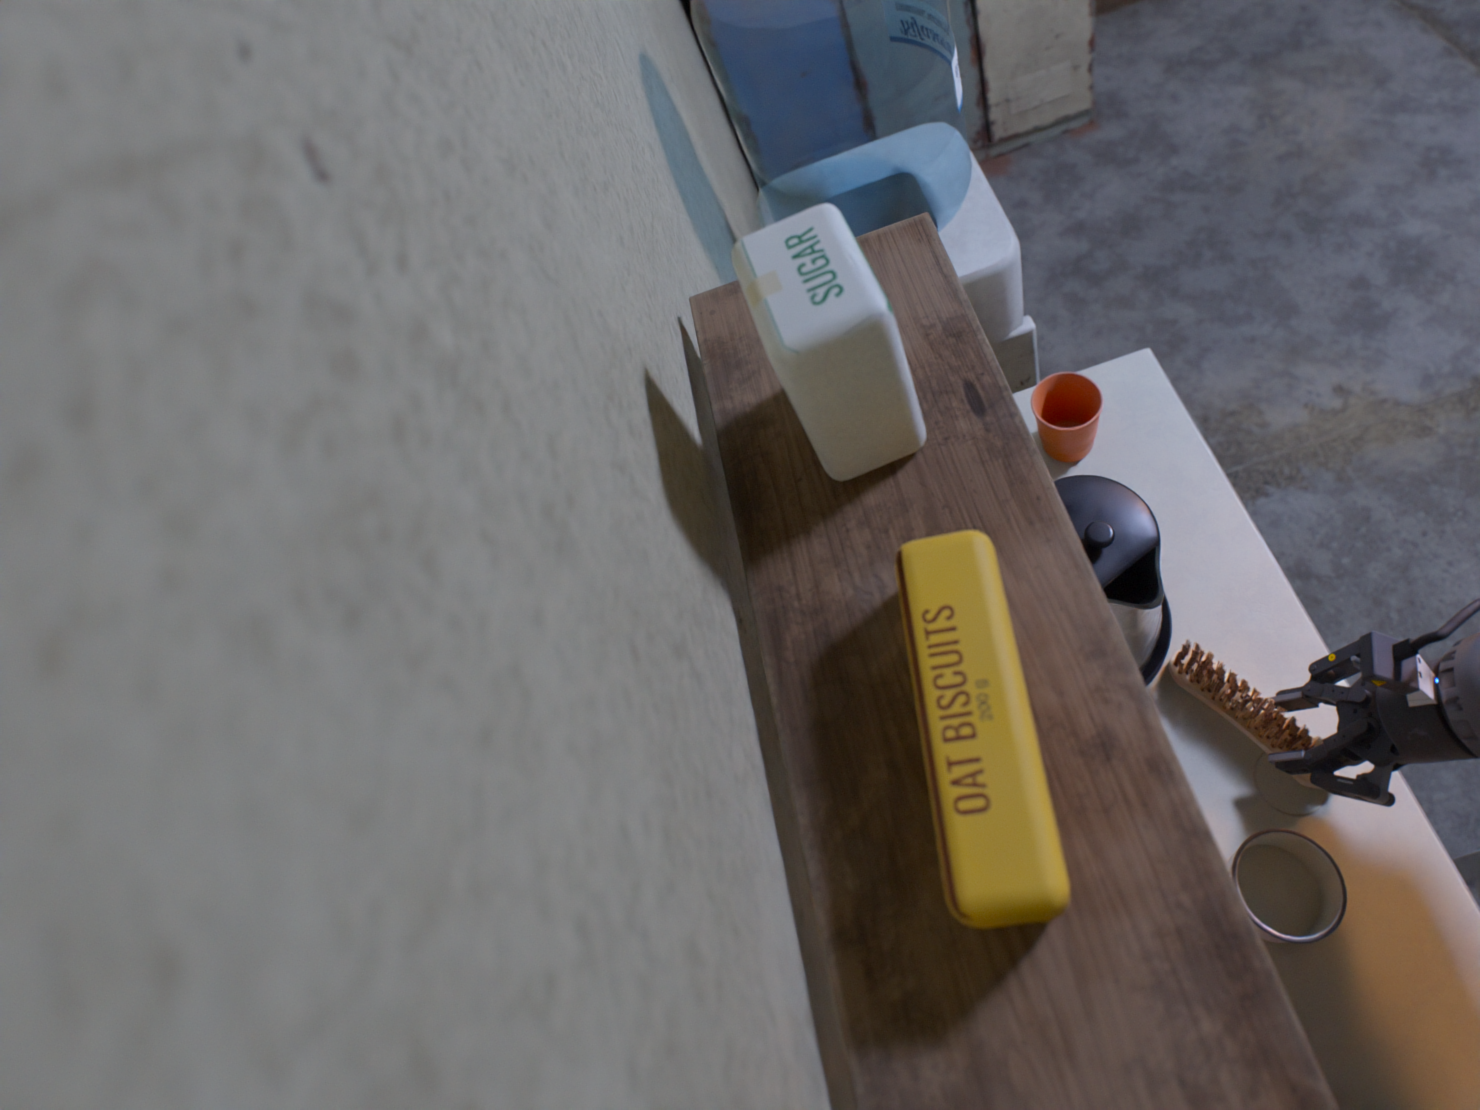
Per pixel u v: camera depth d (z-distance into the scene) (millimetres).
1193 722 852
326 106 269
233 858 148
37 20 168
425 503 249
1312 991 717
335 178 260
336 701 187
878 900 442
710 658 475
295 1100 143
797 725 501
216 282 194
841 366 478
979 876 389
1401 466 1785
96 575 142
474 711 237
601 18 845
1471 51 2317
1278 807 795
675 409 596
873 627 521
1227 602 904
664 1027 278
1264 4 2615
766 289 484
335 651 192
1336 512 1771
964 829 401
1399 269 2027
